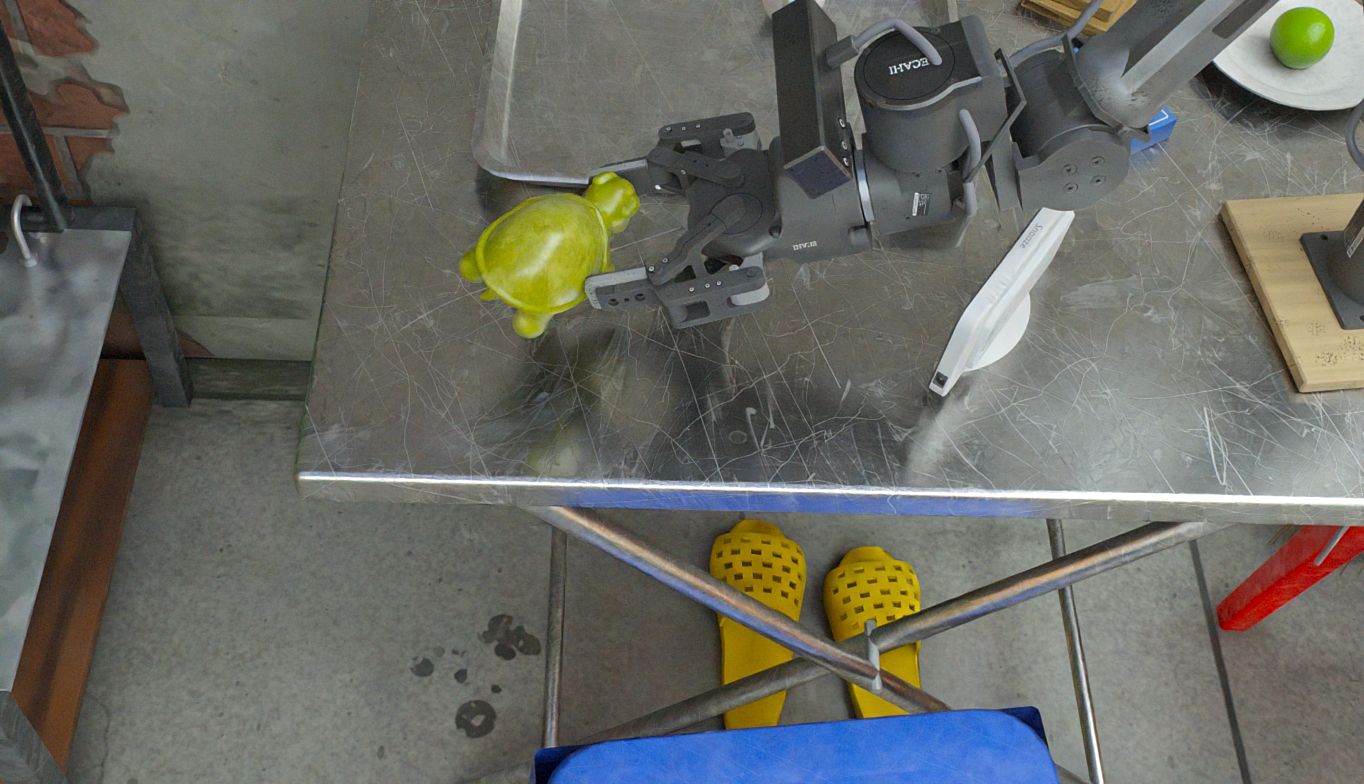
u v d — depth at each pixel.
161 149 1.523
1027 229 0.937
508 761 1.542
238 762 1.520
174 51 1.423
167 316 1.651
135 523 1.664
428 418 0.932
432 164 1.053
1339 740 1.628
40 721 1.476
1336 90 1.155
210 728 1.538
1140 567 1.732
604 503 0.929
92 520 1.606
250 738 1.535
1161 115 1.110
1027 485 0.939
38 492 1.337
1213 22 0.793
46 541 1.310
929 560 1.716
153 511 1.674
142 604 1.610
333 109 1.485
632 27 1.143
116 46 1.417
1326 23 1.141
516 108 1.085
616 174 0.938
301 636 1.603
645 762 1.134
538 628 1.630
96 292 1.466
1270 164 1.118
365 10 1.389
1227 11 0.788
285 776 1.515
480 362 0.960
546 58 1.116
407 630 1.616
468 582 1.655
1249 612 1.646
